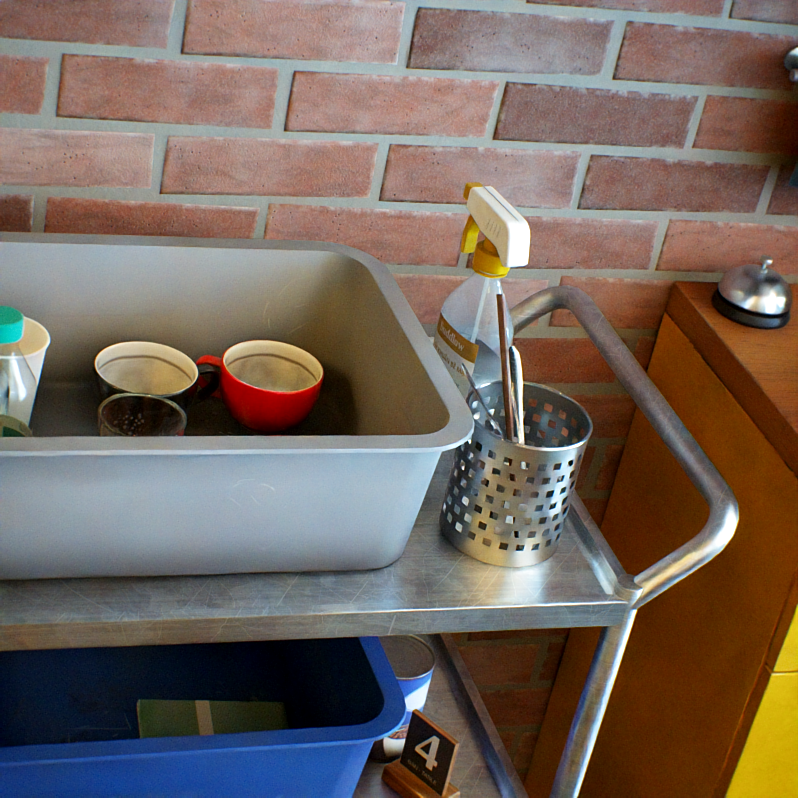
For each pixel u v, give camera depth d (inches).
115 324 69.22
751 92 78.14
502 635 91.28
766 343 78.36
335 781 68.32
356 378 70.08
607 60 75.37
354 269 70.34
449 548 65.55
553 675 93.89
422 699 73.26
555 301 76.24
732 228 81.65
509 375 65.70
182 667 76.68
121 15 68.53
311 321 71.56
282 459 59.30
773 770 77.61
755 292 78.98
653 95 76.77
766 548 74.53
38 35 68.05
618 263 80.97
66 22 68.08
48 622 57.09
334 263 70.55
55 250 67.12
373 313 68.92
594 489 87.81
